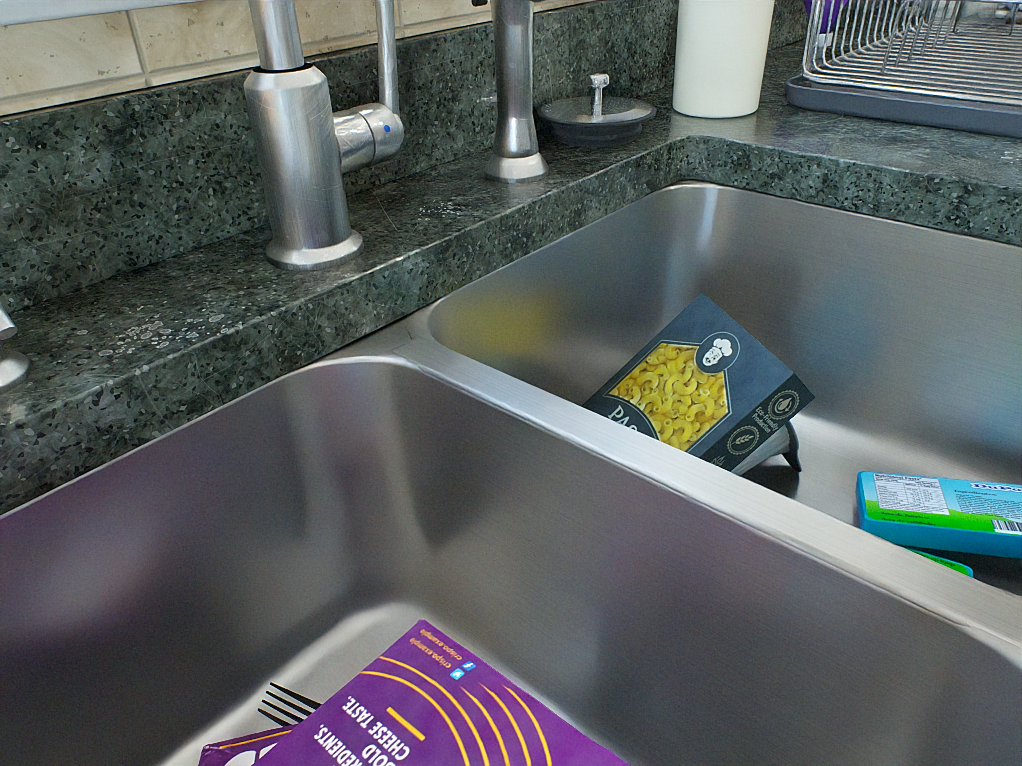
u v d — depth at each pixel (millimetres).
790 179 662
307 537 507
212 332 410
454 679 327
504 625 502
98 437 375
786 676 354
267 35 420
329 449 491
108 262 468
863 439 708
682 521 359
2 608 370
